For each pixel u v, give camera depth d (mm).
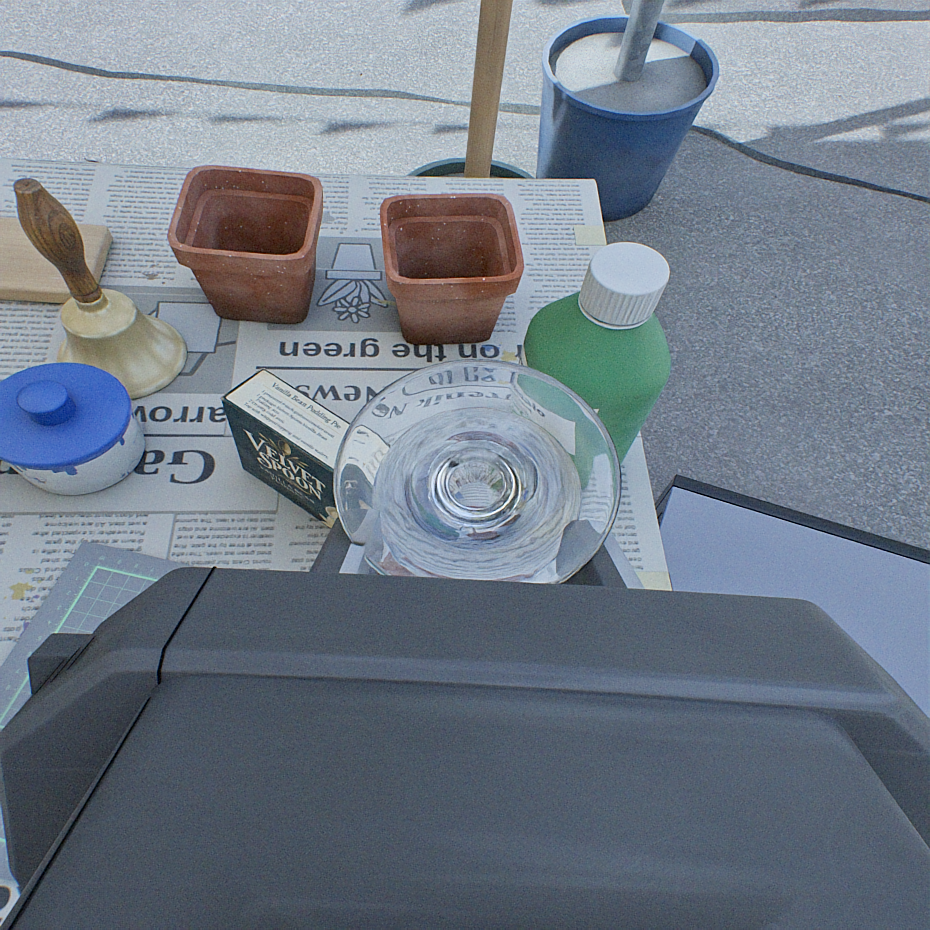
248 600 112
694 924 69
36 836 109
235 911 69
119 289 614
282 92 1857
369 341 601
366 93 1872
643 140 1493
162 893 71
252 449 489
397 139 1798
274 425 452
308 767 85
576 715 95
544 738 91
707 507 1156
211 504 522
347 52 1947
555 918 69
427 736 91
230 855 75
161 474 532
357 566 149
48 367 508
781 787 87
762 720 97
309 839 77
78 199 660
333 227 662
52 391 475
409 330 582
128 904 70
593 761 88
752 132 1866
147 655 100
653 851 78
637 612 114
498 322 618
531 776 86
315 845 76
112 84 1832
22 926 69
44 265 601
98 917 69
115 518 513
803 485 1376
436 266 613
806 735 95
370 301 622
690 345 1529
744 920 71
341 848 76
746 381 1489
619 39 1589
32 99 1787
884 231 1713
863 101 1937
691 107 1457
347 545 160
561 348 413
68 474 490
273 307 584
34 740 103
